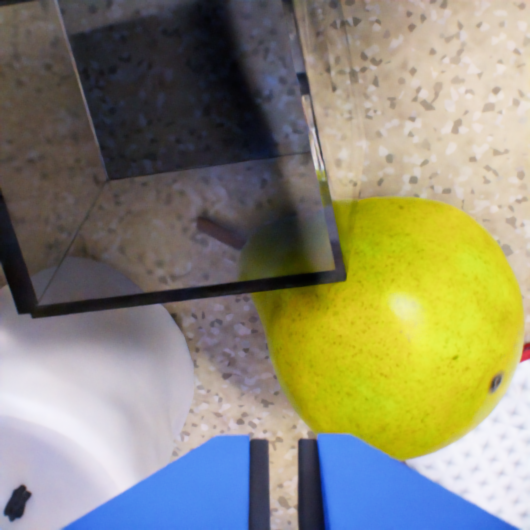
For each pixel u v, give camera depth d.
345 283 0.305
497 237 0.357
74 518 0.335
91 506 0.330
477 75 0.335
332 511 0.106
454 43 0.331
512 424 0.377
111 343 0.353
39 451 0.328
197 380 0.395
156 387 0.360
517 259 0.359
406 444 0.315
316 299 0.309
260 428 0.400
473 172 0.348
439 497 0.110
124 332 0.361
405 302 0.301
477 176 0.349
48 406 0.321
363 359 0.302
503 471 0.384
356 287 0.304
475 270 0.309
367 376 0.303
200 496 0.110
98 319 0.359
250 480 0.120
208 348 0.388
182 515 0.106
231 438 0.126
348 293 0.304
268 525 0.112
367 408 0.307
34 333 0.347
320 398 0.312
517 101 0.337
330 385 0.308
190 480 0.114
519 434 0.379
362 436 0.314
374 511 0.106
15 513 0.332
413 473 0.116
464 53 0.332
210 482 0.114
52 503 0.338
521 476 0.386
